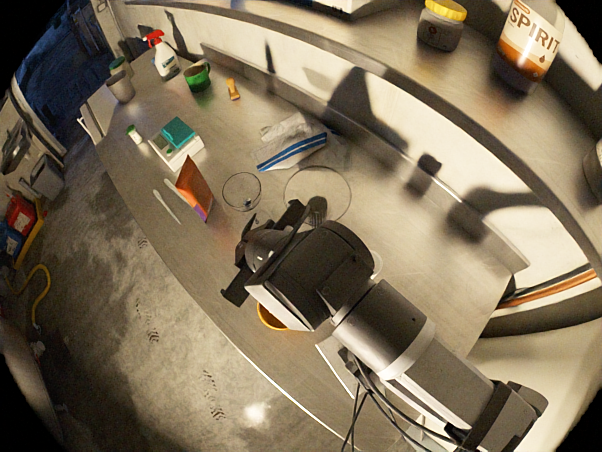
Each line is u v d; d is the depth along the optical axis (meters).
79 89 2.515
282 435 1.180
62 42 4.543
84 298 1.458
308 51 0.593
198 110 0.825
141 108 0.859
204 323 1.425
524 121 0.202
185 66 1.021
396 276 0.609
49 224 1.695
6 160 0.986
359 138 0.714
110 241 1.621
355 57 0.241
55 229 1.673
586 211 0.163
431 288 0.595
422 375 0.164
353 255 0.193
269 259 0.210
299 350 0.554
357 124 0.676
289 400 1.263
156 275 1.530
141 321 1.418
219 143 0.764
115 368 1.288
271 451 1.137
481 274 0.601
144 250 1.592
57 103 2.490
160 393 1.251
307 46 0.580
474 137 0.210
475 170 0.505
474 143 0.459
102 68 2.626
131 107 0.940
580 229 0.159
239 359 1.351
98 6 1.079
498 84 0.222
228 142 0.763
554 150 0.189
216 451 1.122
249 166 0.728
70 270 1.536
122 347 1.347
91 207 1.734
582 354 0.240
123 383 1.253
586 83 0.168
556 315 0.526
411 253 0.628
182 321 1.427
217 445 1.140
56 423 0.742
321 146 0.726
